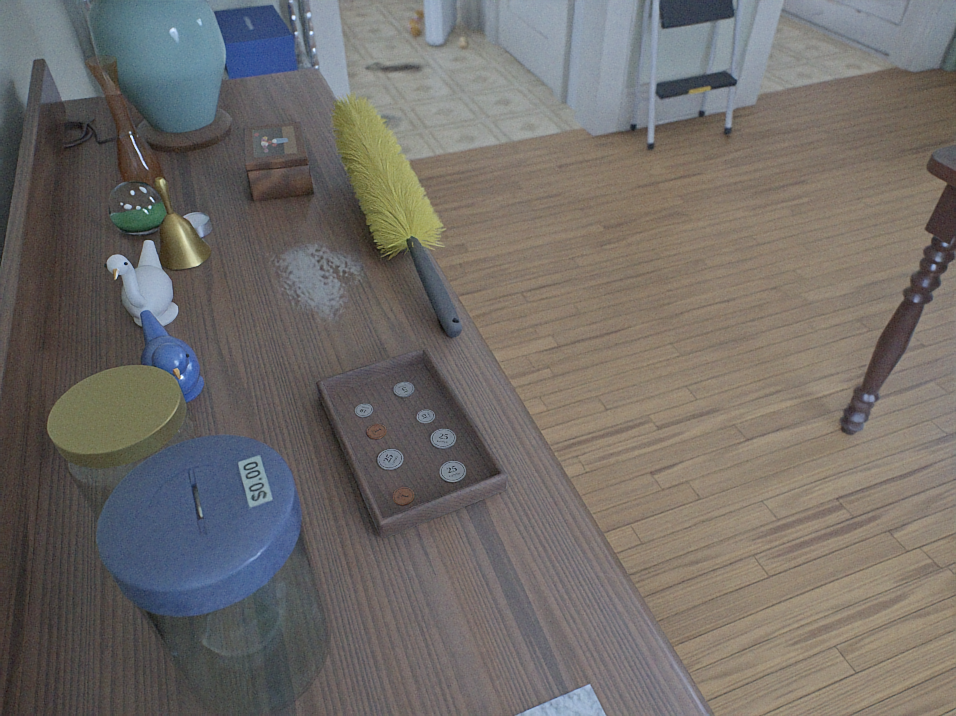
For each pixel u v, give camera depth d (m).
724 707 1.370
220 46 1.084
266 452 0.437
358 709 0.499
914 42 3.621
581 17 3.133
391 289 0.859
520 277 2.402
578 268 2.439
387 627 0.542
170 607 0.384
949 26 3.566
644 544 1.632
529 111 3.389
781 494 1.734
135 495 0.414
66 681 0.516
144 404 0.507
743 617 1.502
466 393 0.727
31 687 0.514
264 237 0.945
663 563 1.596
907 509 1.703
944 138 3.127
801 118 3.298
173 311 0.819
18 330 0.696
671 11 2.829
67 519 0.618
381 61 3.874
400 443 0.672
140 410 0.503
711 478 1.771
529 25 3.627
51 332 0.802
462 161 3.021
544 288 2.356
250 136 1.037
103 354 0.775
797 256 2.481
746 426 1.898
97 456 0.477
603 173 2.935
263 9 2.321
